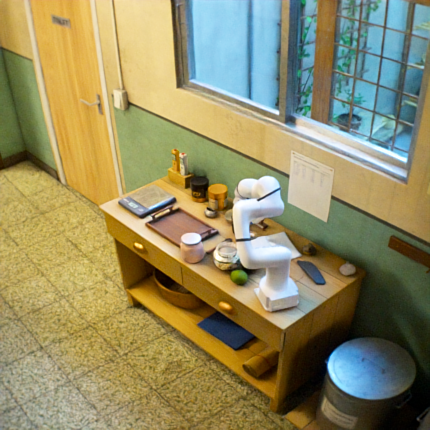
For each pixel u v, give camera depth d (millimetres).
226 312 2308
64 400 2703
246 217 2035
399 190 1988
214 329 2883
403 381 2117
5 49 3900
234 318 2343
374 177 2045
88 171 3890
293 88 2209
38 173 4459
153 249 2564
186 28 2406
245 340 2820
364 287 2396
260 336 2263
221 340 2825
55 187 4286
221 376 2836
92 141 3607
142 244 2623
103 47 2917
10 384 2776
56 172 4307
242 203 2046
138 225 2615
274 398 2529
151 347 3003
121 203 2715
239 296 2232
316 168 2244
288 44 2043
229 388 2771
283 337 2165
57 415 2625
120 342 3032
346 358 2231
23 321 3155
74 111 3582
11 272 3501
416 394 2492
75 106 3536
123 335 3074
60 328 3114
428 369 2344
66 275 3478
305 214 2439
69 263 3570
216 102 2515
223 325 2907
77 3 2899
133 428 2572
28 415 2617
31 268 3532
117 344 3020
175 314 2999
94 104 3255
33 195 4205
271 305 2133
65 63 3345
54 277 3463
